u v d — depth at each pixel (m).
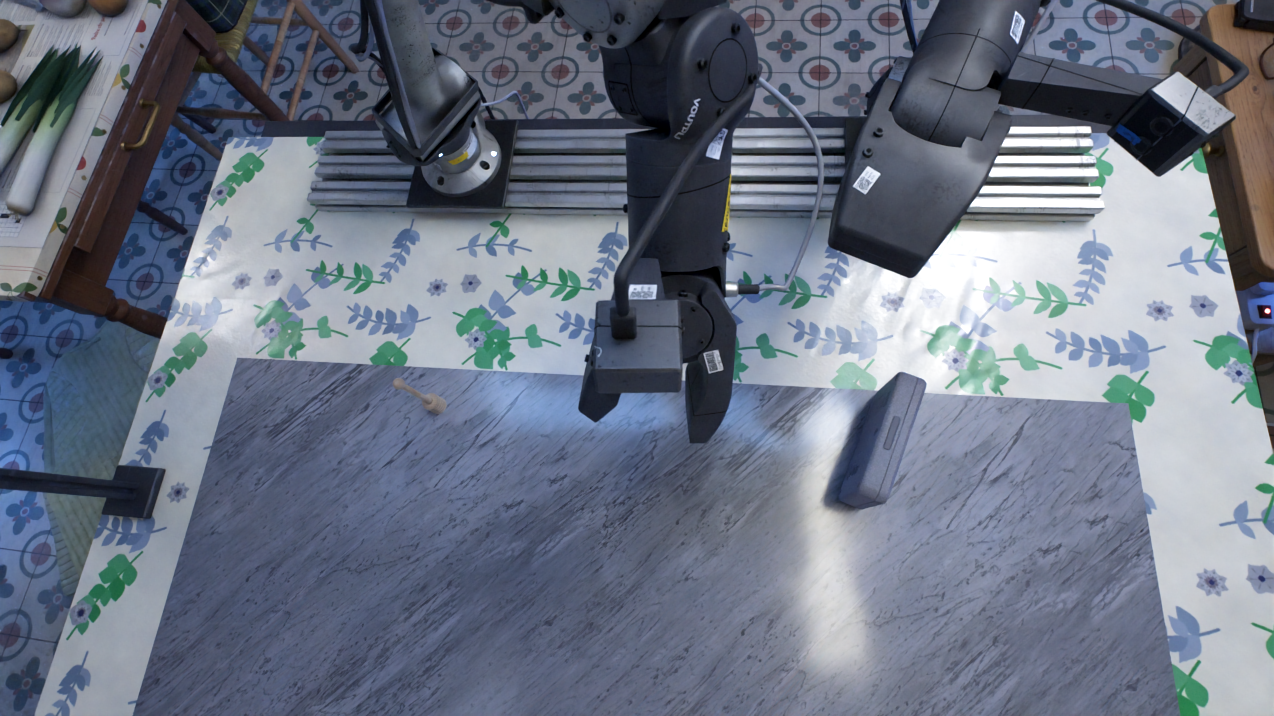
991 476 0.645
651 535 0.667
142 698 0.678
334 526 0.713
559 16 0.318
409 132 0.632
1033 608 0.602
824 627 0.619
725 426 0.695
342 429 0.749
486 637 0.655
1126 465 0.632
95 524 1.634
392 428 0.742
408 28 0.537
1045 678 0.583
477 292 0.787
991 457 0.651
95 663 0.697
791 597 0.631
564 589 0.660
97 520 1.638
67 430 1.743
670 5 0.306
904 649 0.605
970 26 0.400
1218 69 1.002
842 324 0.717
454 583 0.676
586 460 0.701
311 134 0.907
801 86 1.819
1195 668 0.573
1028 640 0.595
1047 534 0.621
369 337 0.786
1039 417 0.657
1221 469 0.622
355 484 0.725
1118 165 0.737
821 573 0.635
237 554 0.716
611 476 0.692
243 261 0.846
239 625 0.690
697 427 0.432
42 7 1.184
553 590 0.661
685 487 0.679
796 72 1.837
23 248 1.014
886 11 1.867
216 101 2.083
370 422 0.748
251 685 0.668
